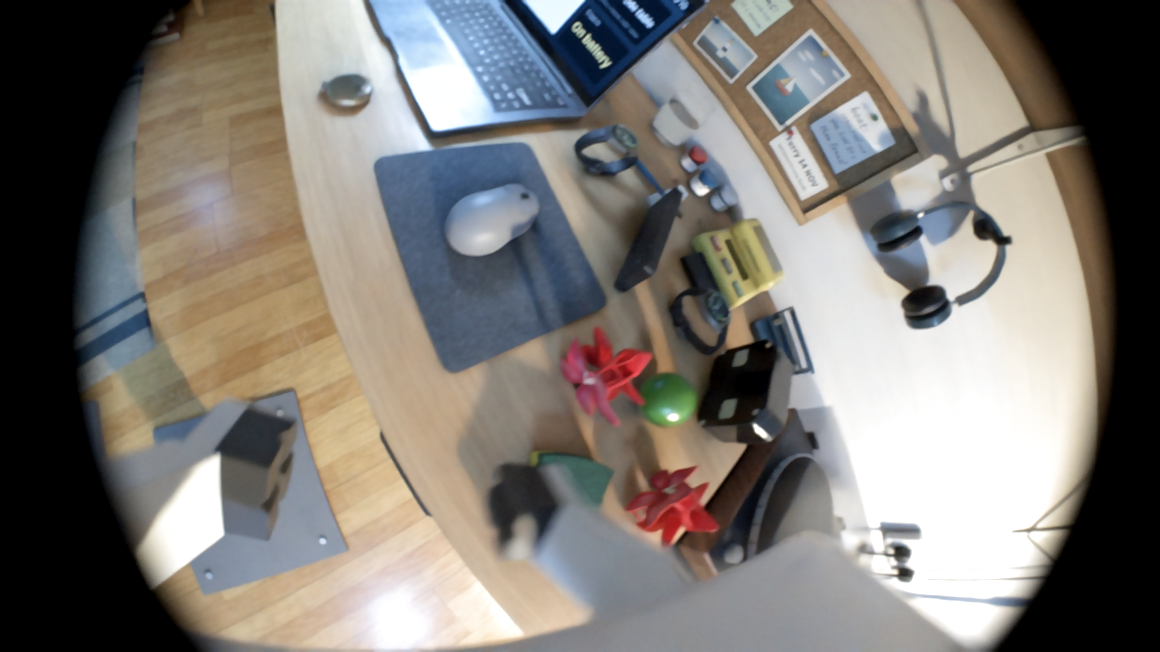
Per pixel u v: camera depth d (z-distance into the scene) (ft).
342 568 1.885
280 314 2.252
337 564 1.877
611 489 0.922
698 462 1.128
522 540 0.195
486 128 1.078
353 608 1.788
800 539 0.205
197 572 1.151
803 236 1.595
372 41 0.935
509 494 0.217
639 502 0.900
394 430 0.681
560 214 1.136
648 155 1.574
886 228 1.046
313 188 0.717
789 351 1.556
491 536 0.709
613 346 1.091
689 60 1.627
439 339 0.799
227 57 2.226
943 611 1.272
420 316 0.798
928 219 1.075
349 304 0.706
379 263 0.776
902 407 1.415
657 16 1.034
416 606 2.065
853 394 1.643
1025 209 0.713
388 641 1.806
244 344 2.002
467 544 0.673
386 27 0.941
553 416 0.907
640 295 1.228
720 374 1.240
